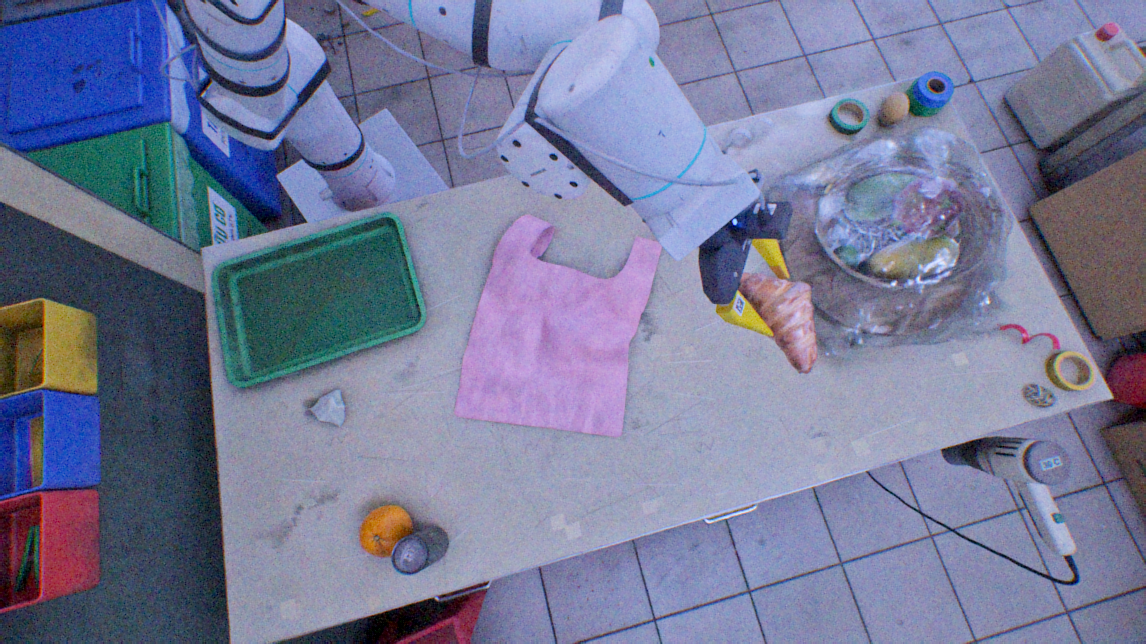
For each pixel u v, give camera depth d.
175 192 1.275
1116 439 1.661
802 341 0.622
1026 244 1.003
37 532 0.636
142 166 1.270
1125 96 1.720
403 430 0.914
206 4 0.552
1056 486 1.659
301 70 0.880
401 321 0.964
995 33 2.144
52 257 0.803
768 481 0.887
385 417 0.920
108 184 1.257
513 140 0.483
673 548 1.615
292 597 0.842
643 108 0.408
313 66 0.900
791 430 0.910
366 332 0.958
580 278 0.971
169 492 0.909
